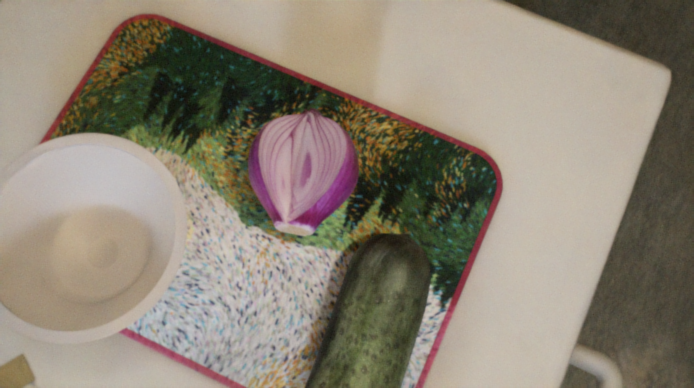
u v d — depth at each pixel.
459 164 0.507
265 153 0.448
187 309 0.472
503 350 0.467
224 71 0.532
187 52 0.537
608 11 1.547
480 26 0.550
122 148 0.454
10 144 0.516
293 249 0.486
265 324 0.469
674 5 1.552
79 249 0.480
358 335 0.416
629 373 1.289
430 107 0.526
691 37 1.525
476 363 0.464
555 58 0.540
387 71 0.536
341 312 0.430
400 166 0.506
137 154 0.453
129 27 0.544
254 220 0.493
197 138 0.513
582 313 0.478
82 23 0.550
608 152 0.514
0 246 0.443
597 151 0.515
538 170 0.510
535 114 0.524
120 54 0.536
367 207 0.496
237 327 0.468
